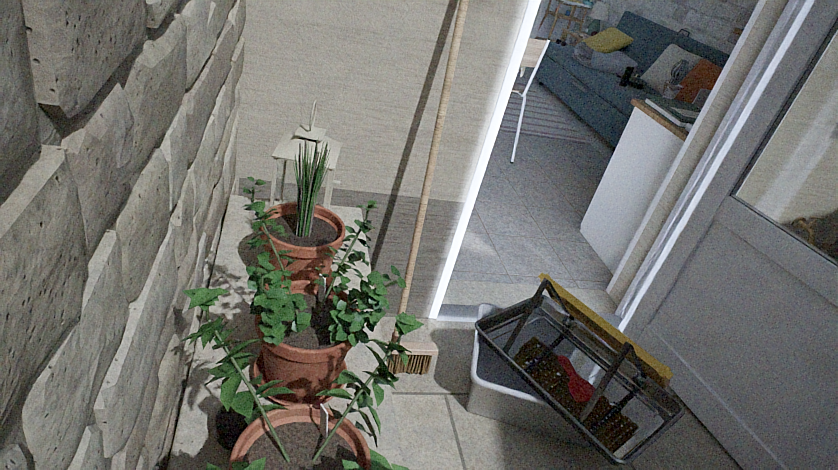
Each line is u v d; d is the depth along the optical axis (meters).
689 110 2.433
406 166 1.641
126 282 0.470
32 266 0.250
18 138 0.236
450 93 1.531
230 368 0.609
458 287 2.227
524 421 1.645
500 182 3.217
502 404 1.622
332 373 0.807
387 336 1.889
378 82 1.478
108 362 0.409
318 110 1.495
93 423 0.426
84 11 0.285
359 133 1.555
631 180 2.520
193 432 0.752
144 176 0.499
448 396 1.718
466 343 1.949
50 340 0.285
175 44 0.525
